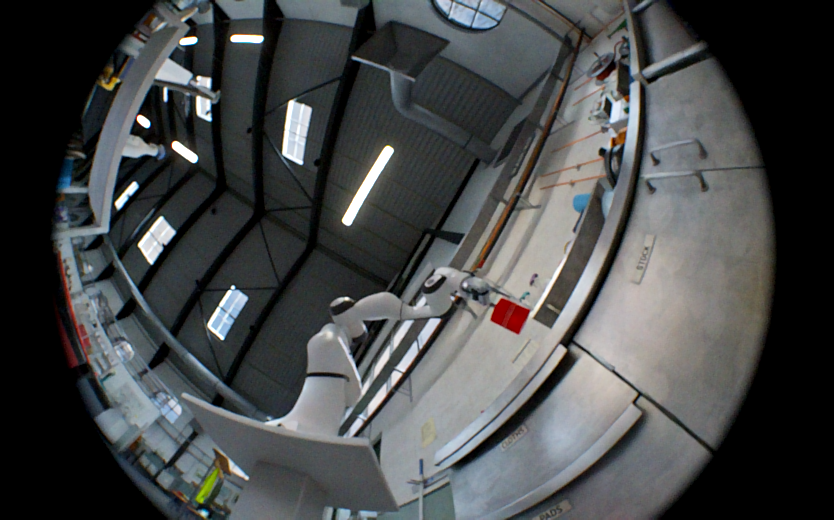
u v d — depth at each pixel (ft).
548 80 6.359
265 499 0.354
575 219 3.853
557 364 0.971
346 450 0.546
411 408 5.991
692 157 0.442
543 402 0.956
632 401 0.471
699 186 0.408
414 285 17.653
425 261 17.945
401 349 7.719
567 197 4.418
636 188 0.933
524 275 4.833
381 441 6.639
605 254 1.015
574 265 2.894
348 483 0.599
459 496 0.848
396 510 0.691
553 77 6.329
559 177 5.093
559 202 4.684
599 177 3.386
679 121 0.498
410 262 26.771
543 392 1.008
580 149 4.447
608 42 3.353
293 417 0.941
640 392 0.482
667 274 0.579
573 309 1.092
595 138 3.868
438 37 7.028
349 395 1.602
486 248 6.163
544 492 0.446
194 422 11.626
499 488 0.706
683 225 0.524
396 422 6.188
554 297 2.950
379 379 7.900
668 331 0.468
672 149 0.605
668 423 0.234
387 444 5.598
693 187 0.456
